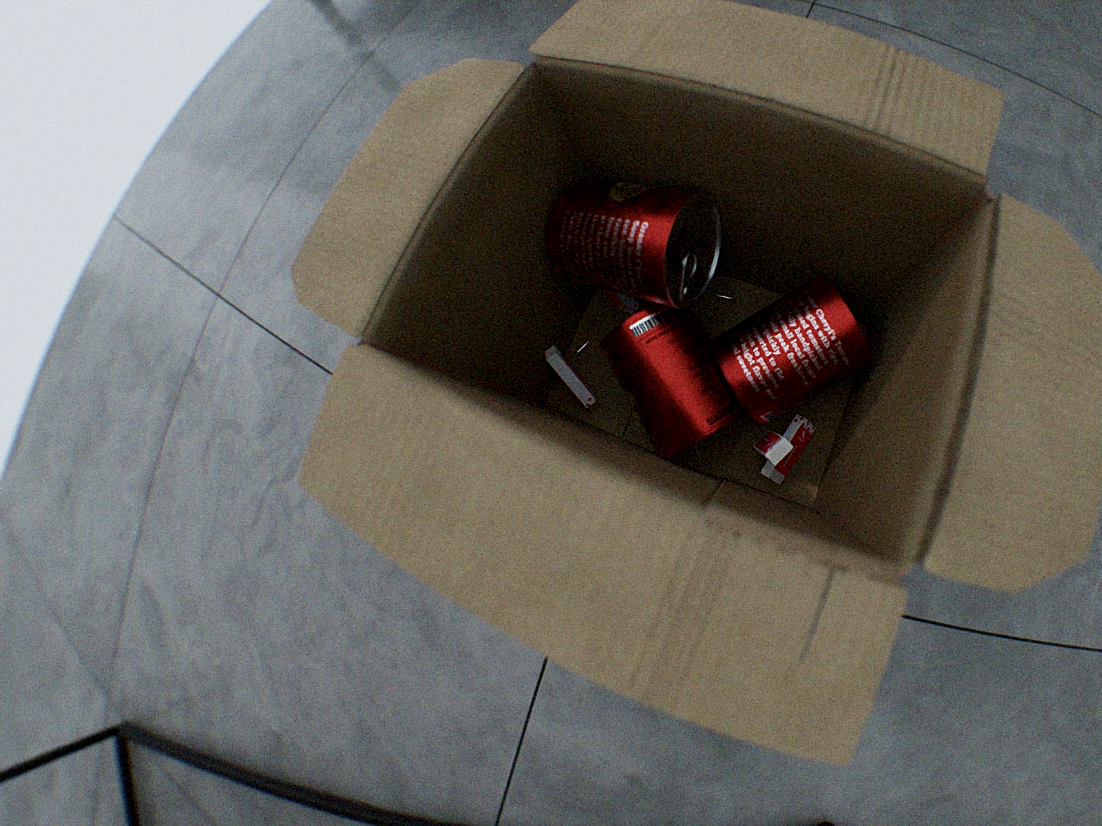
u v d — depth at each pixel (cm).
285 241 48.0
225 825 24.9
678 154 28.2
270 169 51.9
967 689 35.7
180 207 50.8
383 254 19.0
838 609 14.7
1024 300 18.9
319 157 51.9
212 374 42.5
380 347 19.4
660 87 22.3
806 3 59.0
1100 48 60.8
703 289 35.0
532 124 25.3
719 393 34.2
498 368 31.9
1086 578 38.4
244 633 33.6
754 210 32.0
